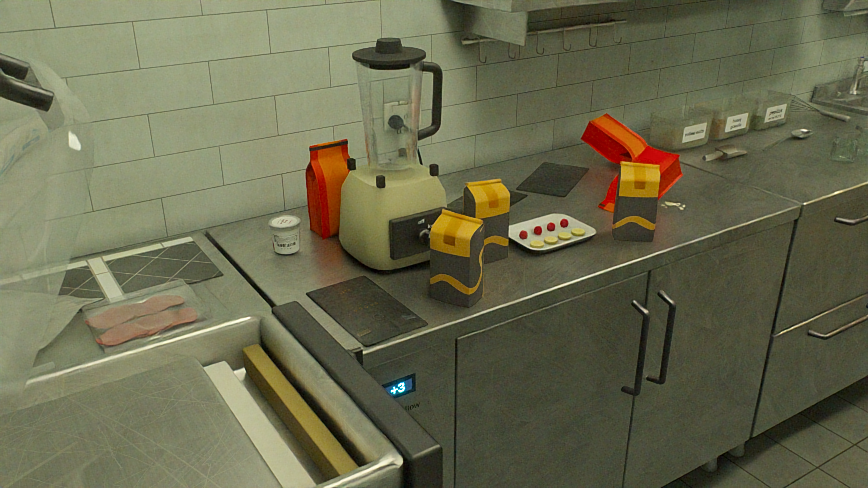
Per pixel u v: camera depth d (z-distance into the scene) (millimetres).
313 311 1542
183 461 254
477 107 2234
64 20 1588
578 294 1675
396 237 1634
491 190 1685
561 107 2410
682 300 1909
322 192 1806
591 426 1890
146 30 1678
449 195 2106
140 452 258
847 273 2324
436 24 2063
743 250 1977
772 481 2392
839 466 2453
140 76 1705
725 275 1973
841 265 2286
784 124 2694
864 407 2725
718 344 2073
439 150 2215
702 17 2611
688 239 1842
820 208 2091
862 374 2639
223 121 1842
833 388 2555
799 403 2460
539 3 1843
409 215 1647
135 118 1731
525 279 1661
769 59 2887
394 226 1621
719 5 2635
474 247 1510
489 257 1725
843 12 2903
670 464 2160
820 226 2141
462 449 1661
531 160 2365
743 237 1962
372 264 1677
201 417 274
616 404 1914
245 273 1704
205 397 285
